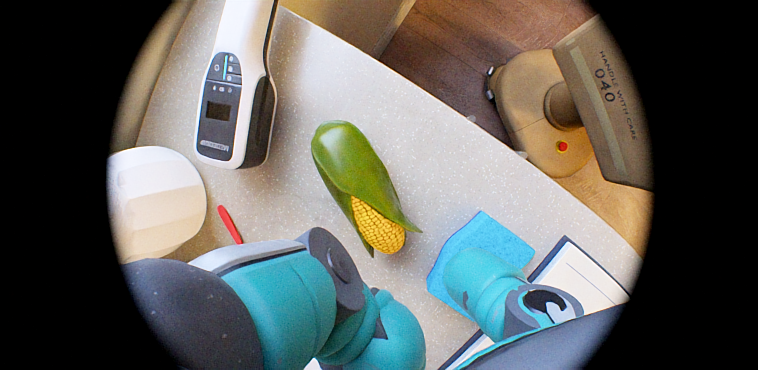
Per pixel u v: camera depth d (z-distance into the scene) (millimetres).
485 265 89
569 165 813
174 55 276
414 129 250
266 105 240
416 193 259
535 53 781
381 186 213
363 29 818
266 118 245
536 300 66
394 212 216
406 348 58
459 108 1086
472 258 95
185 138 289
